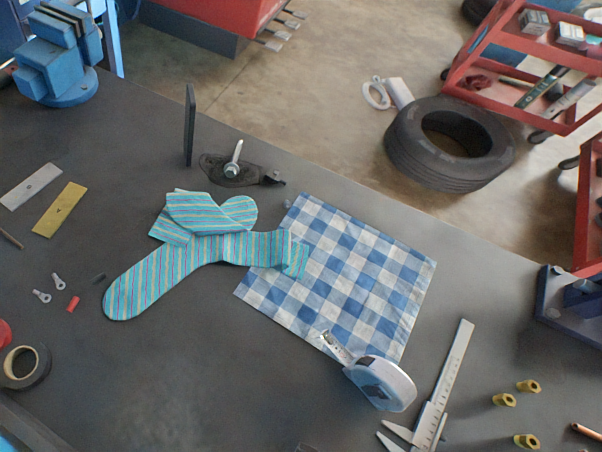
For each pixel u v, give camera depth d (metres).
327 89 2.040
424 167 1.606
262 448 0.383
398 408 0.366
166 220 0.522
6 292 0.462
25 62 0.586
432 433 0.392
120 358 0.425
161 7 2.136
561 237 1.576
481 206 1.649
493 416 0.406
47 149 0.589
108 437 0.384
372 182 1.701
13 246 0.497
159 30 2.271
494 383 0.425
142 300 0.460
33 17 0.574
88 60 0.647
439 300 0.476
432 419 0.399
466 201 1.661
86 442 0.381
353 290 0.478
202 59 2.145
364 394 0.414
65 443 0.372
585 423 0.406
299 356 0.433
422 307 0.470
